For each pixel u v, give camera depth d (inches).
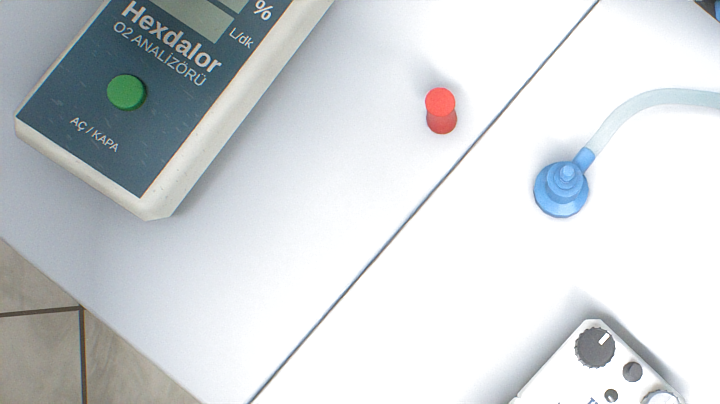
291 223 17.58
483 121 18.39
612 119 18.75
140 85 16.18
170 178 16.35
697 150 18.89
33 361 49.73
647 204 18.57
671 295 18.35
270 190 17.63
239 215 17.48
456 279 17.84
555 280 18.09
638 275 18.32
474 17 18.70
